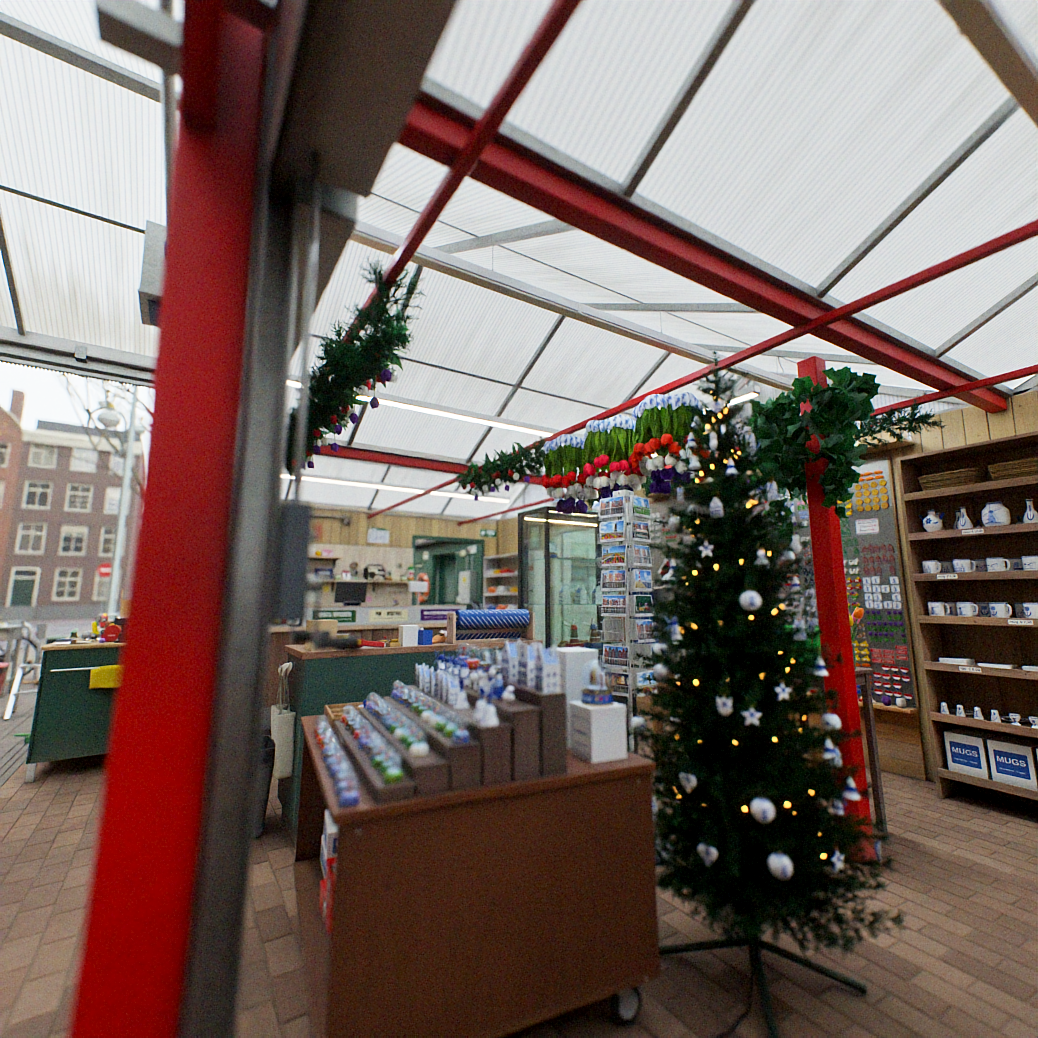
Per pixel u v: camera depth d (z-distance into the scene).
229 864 0.960
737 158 1.762
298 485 1.030
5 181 2.825
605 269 2.633
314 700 2.718
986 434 3.499
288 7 1.010
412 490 7.079
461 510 8.336
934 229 2.212
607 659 2.690
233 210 1.092
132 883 0.877
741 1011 1.589
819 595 2.696
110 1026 0.846
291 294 1.075
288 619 0.965
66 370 3.571
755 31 1.487
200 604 0.971
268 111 1.173
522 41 1.378
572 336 4.141
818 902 1.643
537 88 1.467
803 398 2.667
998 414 3.459
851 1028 1.540
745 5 1.398
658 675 1.767
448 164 1.491
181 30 0.907
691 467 1.960
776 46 1.529
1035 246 2.438
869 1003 1.634
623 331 2.887
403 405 3.981
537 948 1.402
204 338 1.032
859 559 4.046
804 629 1.636
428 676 2.000
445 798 1.345
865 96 1.705
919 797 3.305
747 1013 1.574
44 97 2.593
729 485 1.922
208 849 0.914
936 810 3.109
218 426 1.024
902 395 3.942
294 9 0.875
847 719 2.546
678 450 2.742
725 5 1.423
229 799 0.971
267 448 1.079
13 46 2.441
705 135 1.677
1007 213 2.240
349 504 7.523
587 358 4.371
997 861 2.527
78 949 1.894
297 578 0.982
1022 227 1.757
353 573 7.364
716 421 2.005
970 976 1.763
